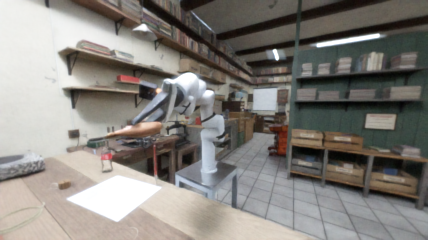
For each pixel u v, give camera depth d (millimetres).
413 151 1835
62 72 1395
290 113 2784
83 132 1566
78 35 1478
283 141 3443
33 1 1216
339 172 2413
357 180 2090
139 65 1773
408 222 1601
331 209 1794
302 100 2446
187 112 527
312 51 2517
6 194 602
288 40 4270
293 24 3424
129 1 1701
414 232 1475
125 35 1878
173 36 2318
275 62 5949
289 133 2828
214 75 3857
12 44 1140
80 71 1511
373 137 2252
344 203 1905
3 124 1129
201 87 692
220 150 3464
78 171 813
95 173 790
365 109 2263
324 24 3416
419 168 2052
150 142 1558
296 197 2023
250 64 6396
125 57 1693
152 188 651
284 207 1824
